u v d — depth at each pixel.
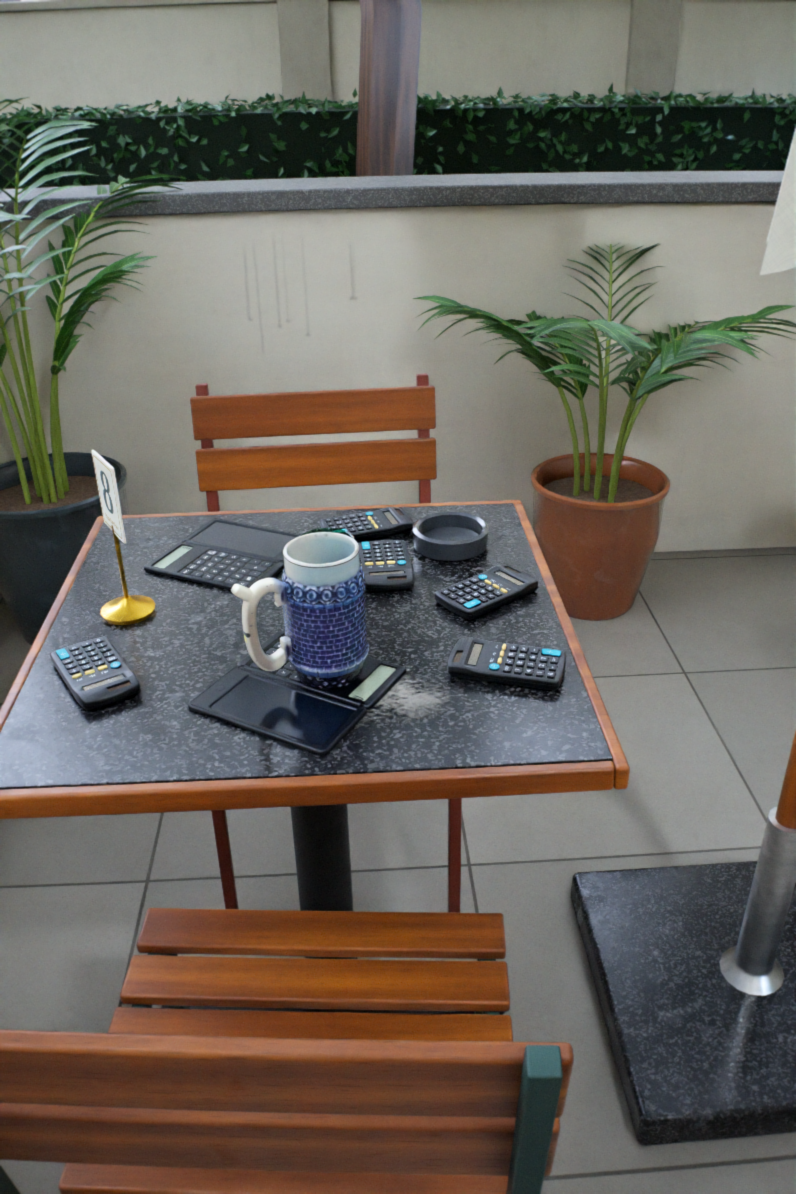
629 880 1.689
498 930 1.103
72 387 2.587
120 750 0.929
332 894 1.331
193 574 1.228
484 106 6.272
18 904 1.745
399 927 1.110
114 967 1.621
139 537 1.340
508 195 2.385
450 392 2.656
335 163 6.184
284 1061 0.560
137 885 1.784
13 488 2.507
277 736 0.935
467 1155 0.634
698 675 2.354
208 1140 0.631
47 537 2.273
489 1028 0.990
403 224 2.433
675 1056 1.386
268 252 2.448
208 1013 1.011
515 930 1.680
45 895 1.764
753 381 2.687
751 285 2.556
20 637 2.561
